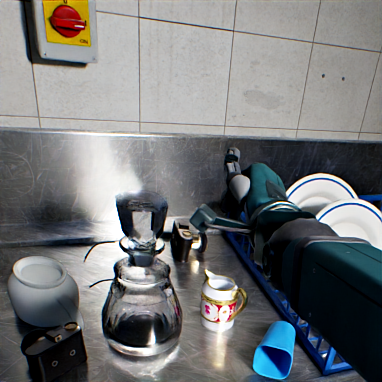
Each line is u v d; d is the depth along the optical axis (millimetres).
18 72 927
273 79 1158
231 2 1017
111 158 1053
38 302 785
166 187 1150
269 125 1225
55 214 1072
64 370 741
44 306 788
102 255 1020
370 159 1372
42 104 977
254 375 829
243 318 946
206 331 894
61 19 824
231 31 1052
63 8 830
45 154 989
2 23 873
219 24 1033
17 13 873
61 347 721
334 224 947
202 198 1210
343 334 307
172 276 1010
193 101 1106
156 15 971
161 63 1028
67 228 1076
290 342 831
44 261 839
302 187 998
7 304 848
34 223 1063
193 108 1115
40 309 789
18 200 1020
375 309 266
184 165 1137
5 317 822
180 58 1039
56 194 1047
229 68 1097
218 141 1138
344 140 1307
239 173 576
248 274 1072
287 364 850
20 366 746
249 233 504
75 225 1092
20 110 966
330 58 1189
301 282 376
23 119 978
